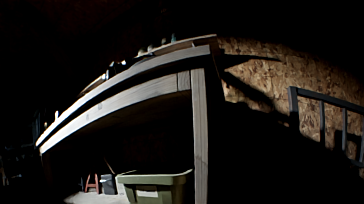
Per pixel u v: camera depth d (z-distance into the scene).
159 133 1.022
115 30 0.648
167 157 1.078
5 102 0.922
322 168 0.627
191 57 0.220
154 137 1.051
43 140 0.667
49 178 0.895
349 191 0.415
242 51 0.521
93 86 0.842
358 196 0.383
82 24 0.476
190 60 0.233
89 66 0.945
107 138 1.164
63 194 0.951
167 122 0.905
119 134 1.096
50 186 0.916
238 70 0.611
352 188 0.399
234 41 0.495
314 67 0.347
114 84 0.316
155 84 0.302
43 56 0.634
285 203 0.631
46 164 0.843
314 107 0.495
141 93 0.327
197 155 0.346
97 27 0.602
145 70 0.270
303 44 0.290
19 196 2.991
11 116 1.451
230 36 0.480
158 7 0.438
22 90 0.983
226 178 0.963
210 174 0.385
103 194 0.870
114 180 0.808
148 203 0.576
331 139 0.517
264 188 0.875
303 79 0.439
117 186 0.759
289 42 0.331
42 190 1.297
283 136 0.689
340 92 0.328
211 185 0.423
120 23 0.591
